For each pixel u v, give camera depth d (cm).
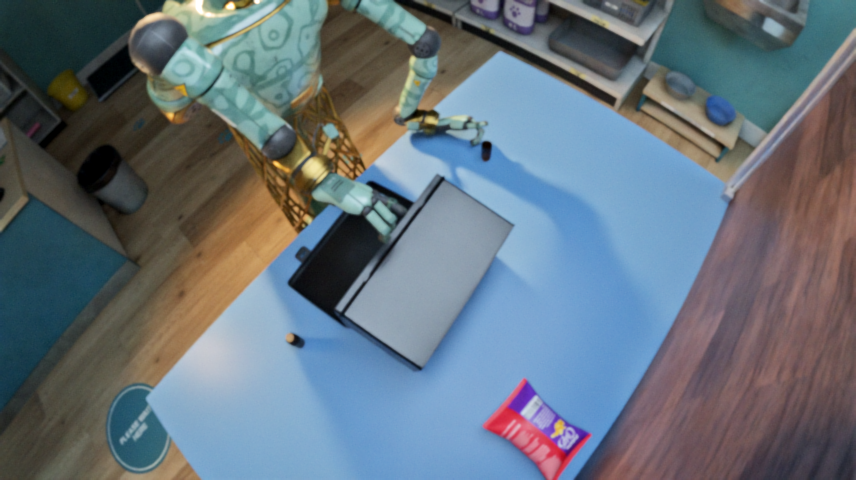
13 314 121.3
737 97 168.5
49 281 131.4
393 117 96.2
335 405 73.8
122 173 169.8
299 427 72.1
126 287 168.1
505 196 91.5
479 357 76.2
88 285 150.4
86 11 220.5
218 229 178.2
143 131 215.5
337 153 99.1
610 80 185.9
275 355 78.8
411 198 93.0
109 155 172.0
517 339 77.2
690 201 87.6
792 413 25.1
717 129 165.4
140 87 237.4
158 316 160.4
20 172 111.4
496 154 96.9
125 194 175.5
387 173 96.6
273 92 67.8
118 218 187.1
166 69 37.6
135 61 35.9
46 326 138.6
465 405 72.3
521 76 108.7
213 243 175.0
